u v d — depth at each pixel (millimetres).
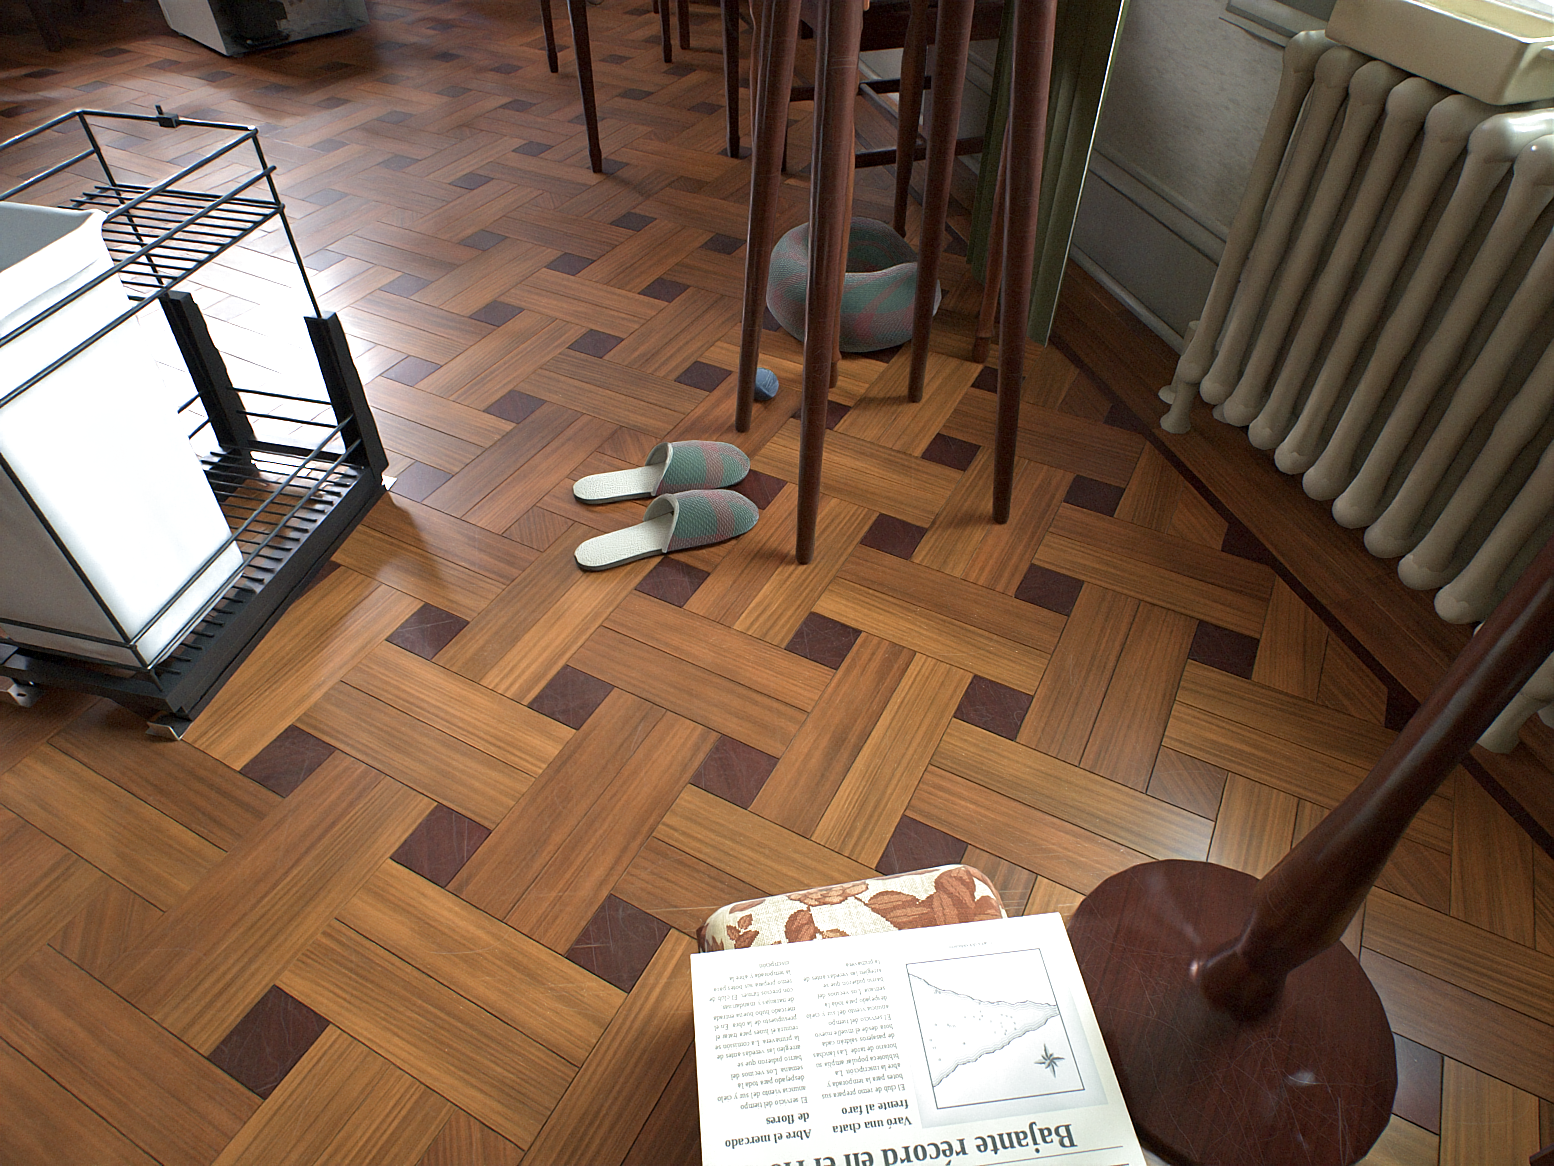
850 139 1013
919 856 1025
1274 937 760
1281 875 743
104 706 1163
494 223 2117
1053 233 1600
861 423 1587
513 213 2153
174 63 2885
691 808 1066
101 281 932
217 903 984
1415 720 606
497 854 1025
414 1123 840
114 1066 872
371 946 952
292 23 3095
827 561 1351
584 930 965
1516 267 1036
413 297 1880
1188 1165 812
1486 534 1143
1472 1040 894
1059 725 1150
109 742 1125
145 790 1079
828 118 988
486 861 1019
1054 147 1562
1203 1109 819
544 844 1033
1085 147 1485
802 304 1670
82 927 965
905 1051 685
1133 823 1055
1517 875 1013
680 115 2596
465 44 3033
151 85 2745
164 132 2490
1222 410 1591
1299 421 1308
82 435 956
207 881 1001
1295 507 1440
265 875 1006
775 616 1275
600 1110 848
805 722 1151
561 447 1537
